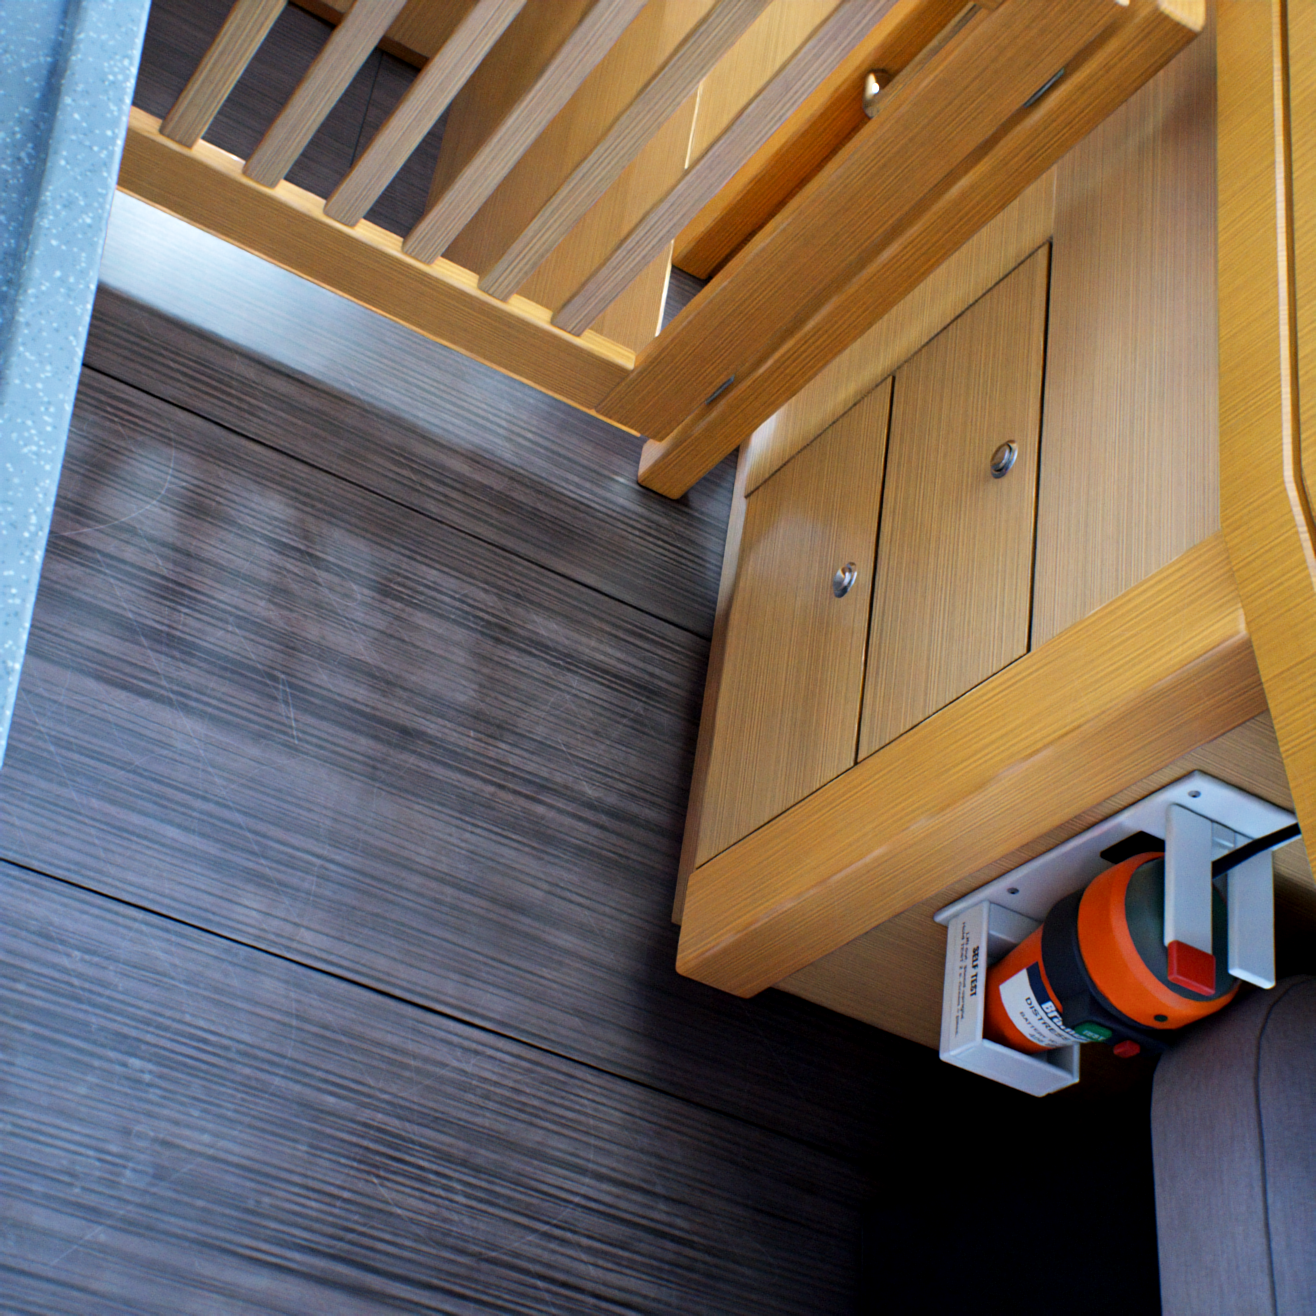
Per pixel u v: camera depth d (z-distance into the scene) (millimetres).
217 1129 1550
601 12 1579
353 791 1715
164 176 1761
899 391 1756
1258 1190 1366
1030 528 1503
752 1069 1792
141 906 1590
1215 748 1391
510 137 1686
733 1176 1741
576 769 1828
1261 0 1463
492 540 1883
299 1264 1539
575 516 1939
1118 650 1351
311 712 1725
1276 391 1284
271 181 1756
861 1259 1768
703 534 2005
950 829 1469
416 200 3103
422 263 1810
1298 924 1558
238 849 1646
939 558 1595
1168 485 1382
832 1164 1792
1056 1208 1579
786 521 1843
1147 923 1427
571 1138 1684
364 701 1753
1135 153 1580
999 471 1565
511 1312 1602
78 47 670
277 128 1709
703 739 1892
